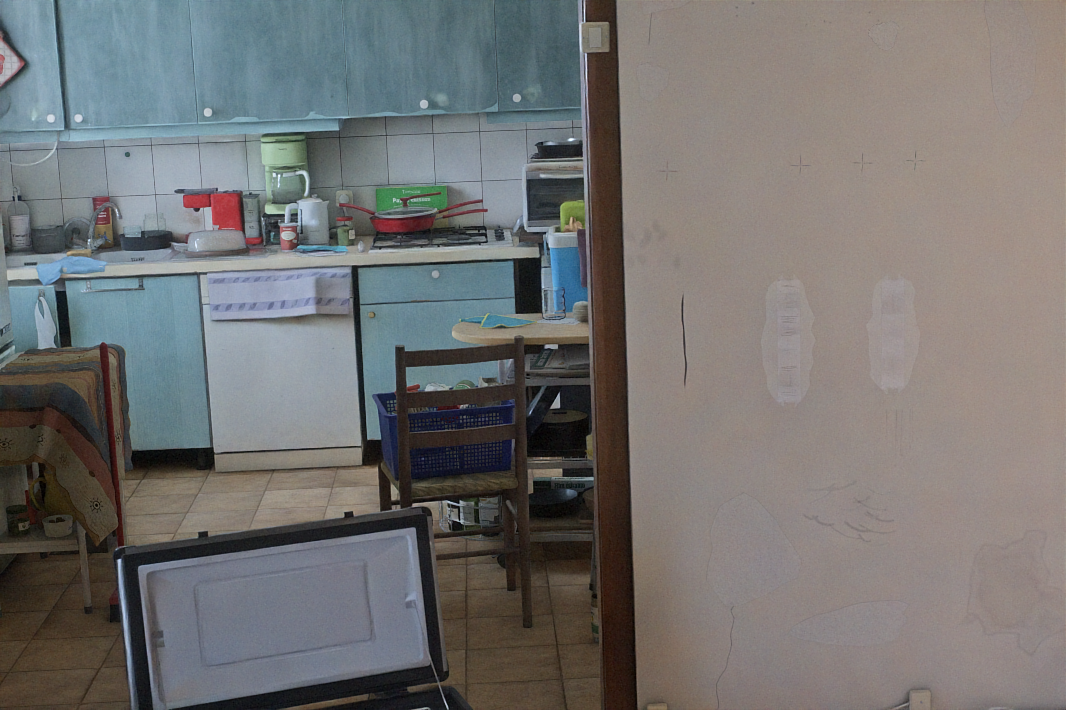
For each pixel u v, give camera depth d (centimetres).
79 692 475.5
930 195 391.7
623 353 399.6
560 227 664.7
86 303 685.2
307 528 348.6
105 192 735.8
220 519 635.9
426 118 735.0
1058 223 394.1
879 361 398.7
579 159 701.5
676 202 389.8
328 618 349.1
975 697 415.6
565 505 576.3
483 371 696.7
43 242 721.6
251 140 734.0
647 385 397.7
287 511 642.8
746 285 394.1
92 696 472.3
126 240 720.1
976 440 403.2
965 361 399.5
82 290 679.6
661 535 404.8
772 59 384.4
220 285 684.5
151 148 733.1
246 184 737.4
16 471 586.6
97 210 717.9
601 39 384.2
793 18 382.9
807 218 391.6
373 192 740.2
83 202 736.3
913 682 414.3
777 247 392.6
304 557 347.9
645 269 392.5
